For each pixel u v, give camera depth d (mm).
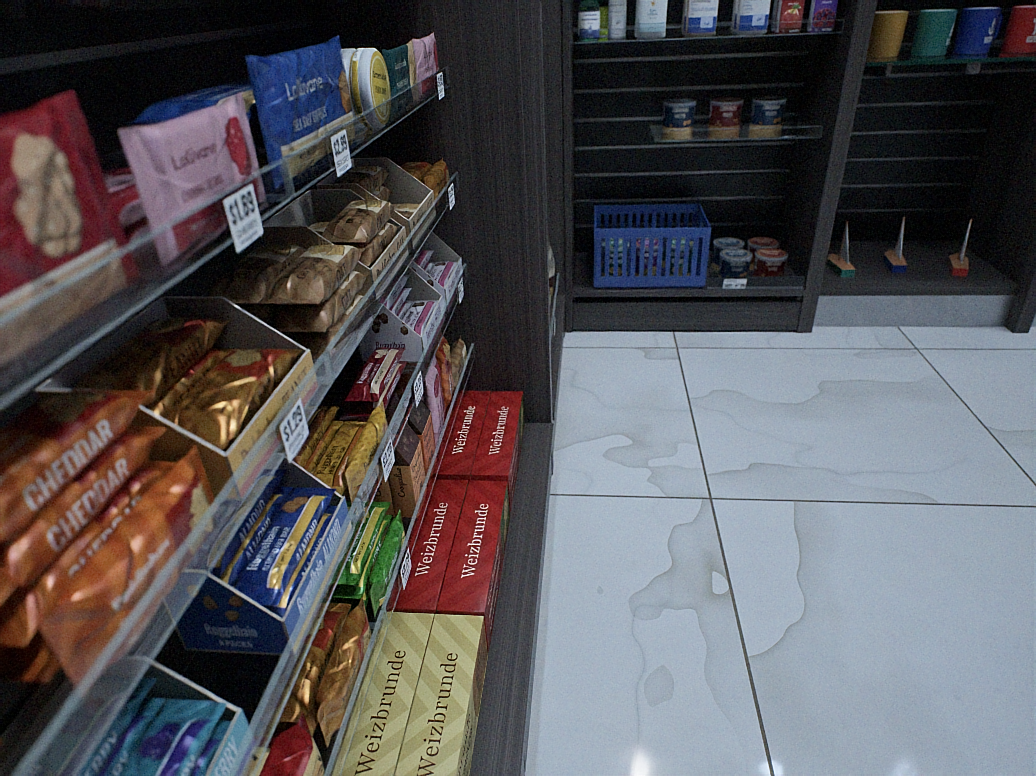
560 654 995
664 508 1259
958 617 1022
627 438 1456
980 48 1603
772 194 1954
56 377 408
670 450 1413
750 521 1220
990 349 1727
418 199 929
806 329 1839
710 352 1773
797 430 1456
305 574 522
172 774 370
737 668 963
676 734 882
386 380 792
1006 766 830
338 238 668
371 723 695
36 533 302
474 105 1005
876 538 1171
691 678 952
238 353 488
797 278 1770
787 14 1521
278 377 484
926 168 1978
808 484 1301
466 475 1045
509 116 1009
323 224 752
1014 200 1792
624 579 1114
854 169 1997
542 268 1129
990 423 1449
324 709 588
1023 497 1245
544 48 1511
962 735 866
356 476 648
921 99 1886
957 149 1945
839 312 1849
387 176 916
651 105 1859
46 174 268
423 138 1036
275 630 490
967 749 850
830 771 834
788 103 1826
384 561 740
